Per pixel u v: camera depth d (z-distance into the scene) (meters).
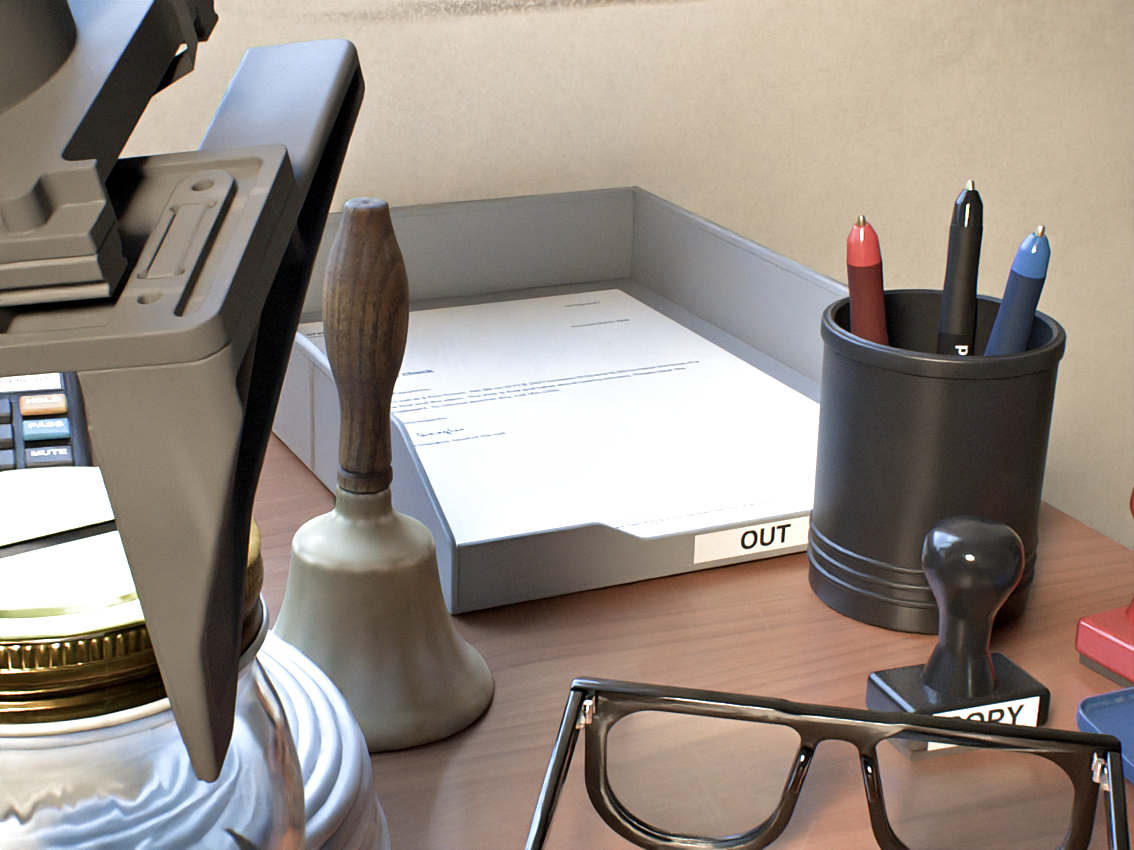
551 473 0.799
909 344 0.727
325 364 0.769
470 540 0.734
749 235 1.135
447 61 1.020
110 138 0.288
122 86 0.293
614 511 0.764
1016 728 0.513
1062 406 1.282
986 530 0.596
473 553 0.681
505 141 1.049
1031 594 0.719
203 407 0.268
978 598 0.594
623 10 1.054
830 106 1.130
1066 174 1.221
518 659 0.660
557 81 1.051
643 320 0.996
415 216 1.004
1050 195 1.221
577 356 0.939
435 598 0.619
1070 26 1.186
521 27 1.032
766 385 0.907
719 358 0.942
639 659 0.663
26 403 0.740
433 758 0.598
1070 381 1.278
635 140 1.082
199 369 0.265
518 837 0.558
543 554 0.694
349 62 0.337
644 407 0.875
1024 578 0.695
